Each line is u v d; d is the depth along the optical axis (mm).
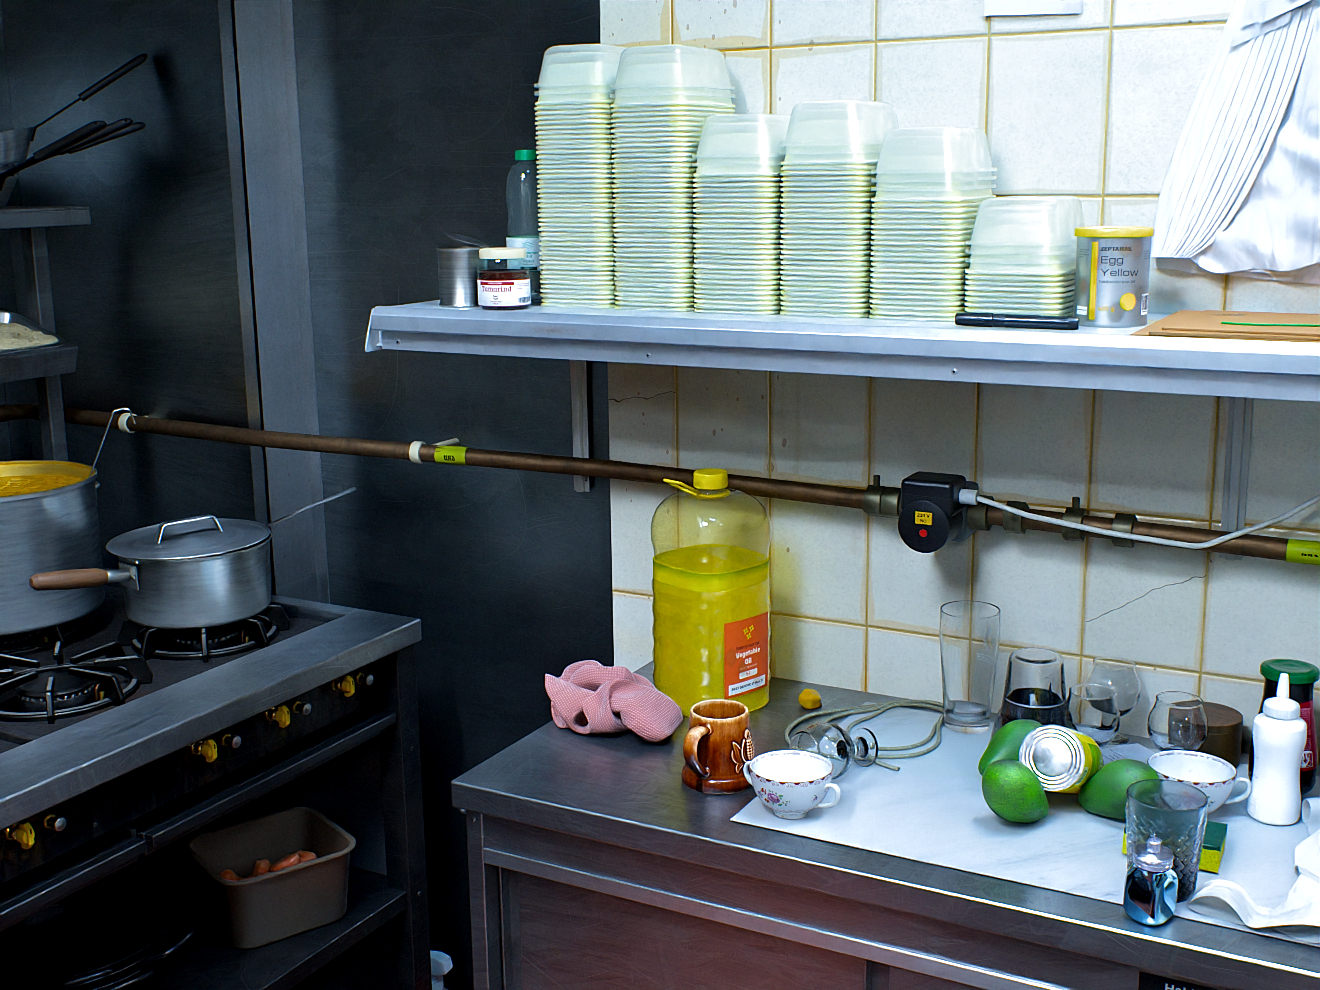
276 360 2519
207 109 2430
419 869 2419
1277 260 1774
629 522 2320
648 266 1991
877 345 1727
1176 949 1457
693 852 1711
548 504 2389
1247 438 1849
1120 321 1718
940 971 1612
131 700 2055
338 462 2584
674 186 1951
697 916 1753
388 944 2495
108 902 2209
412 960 2429
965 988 1609
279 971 2171
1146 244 1711
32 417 2697
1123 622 1977
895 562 2118
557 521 2387
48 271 2550
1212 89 1755
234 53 2377
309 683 2126
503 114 2289
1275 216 1766
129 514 2704
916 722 2035
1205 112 1764
